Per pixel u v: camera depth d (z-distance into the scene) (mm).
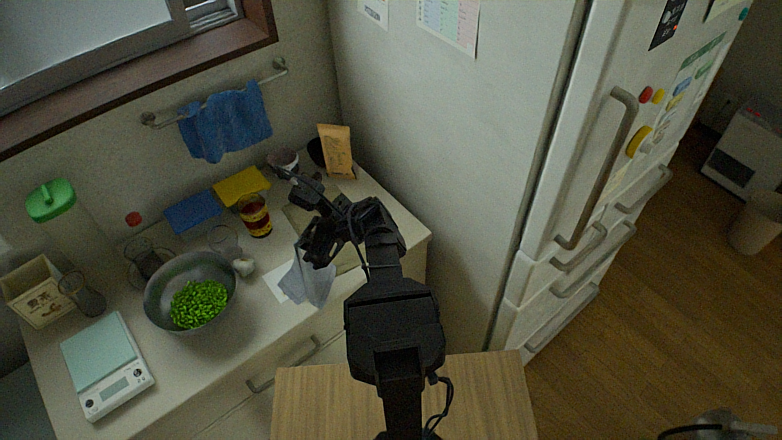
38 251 906
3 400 893
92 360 824
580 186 812
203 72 949
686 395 1734
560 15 596
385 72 990
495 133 816
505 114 772
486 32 711
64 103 828
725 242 2234
